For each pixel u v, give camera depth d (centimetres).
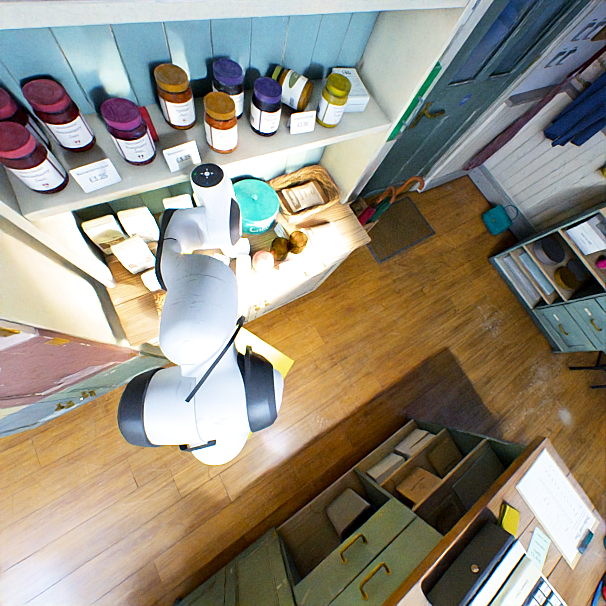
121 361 98.2
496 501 92.2
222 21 55.9
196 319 31.4
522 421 208.1
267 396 33.1
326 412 177.0
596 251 197.1
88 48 49.6
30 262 58.5
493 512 90.8
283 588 103.7
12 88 49.4
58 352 61.7
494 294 243.0
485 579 81.2
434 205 261.9
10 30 43.1
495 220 258.1
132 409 31.1
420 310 219.3
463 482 117.5
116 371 112.6
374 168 173.2
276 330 186.8
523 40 151.2
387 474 152.5
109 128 50.5
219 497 149.5
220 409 31.7
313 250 107.6
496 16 105.6
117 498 139.5
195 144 58.0
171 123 61.9
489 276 248.6
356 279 214.8
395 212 245.9
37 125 55.5
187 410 31.1
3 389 67.8
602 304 191.4
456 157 224.9
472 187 283.5
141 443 31.7
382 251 228.3
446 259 243.2
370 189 210.0
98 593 127.1
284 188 114.8
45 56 47.8
